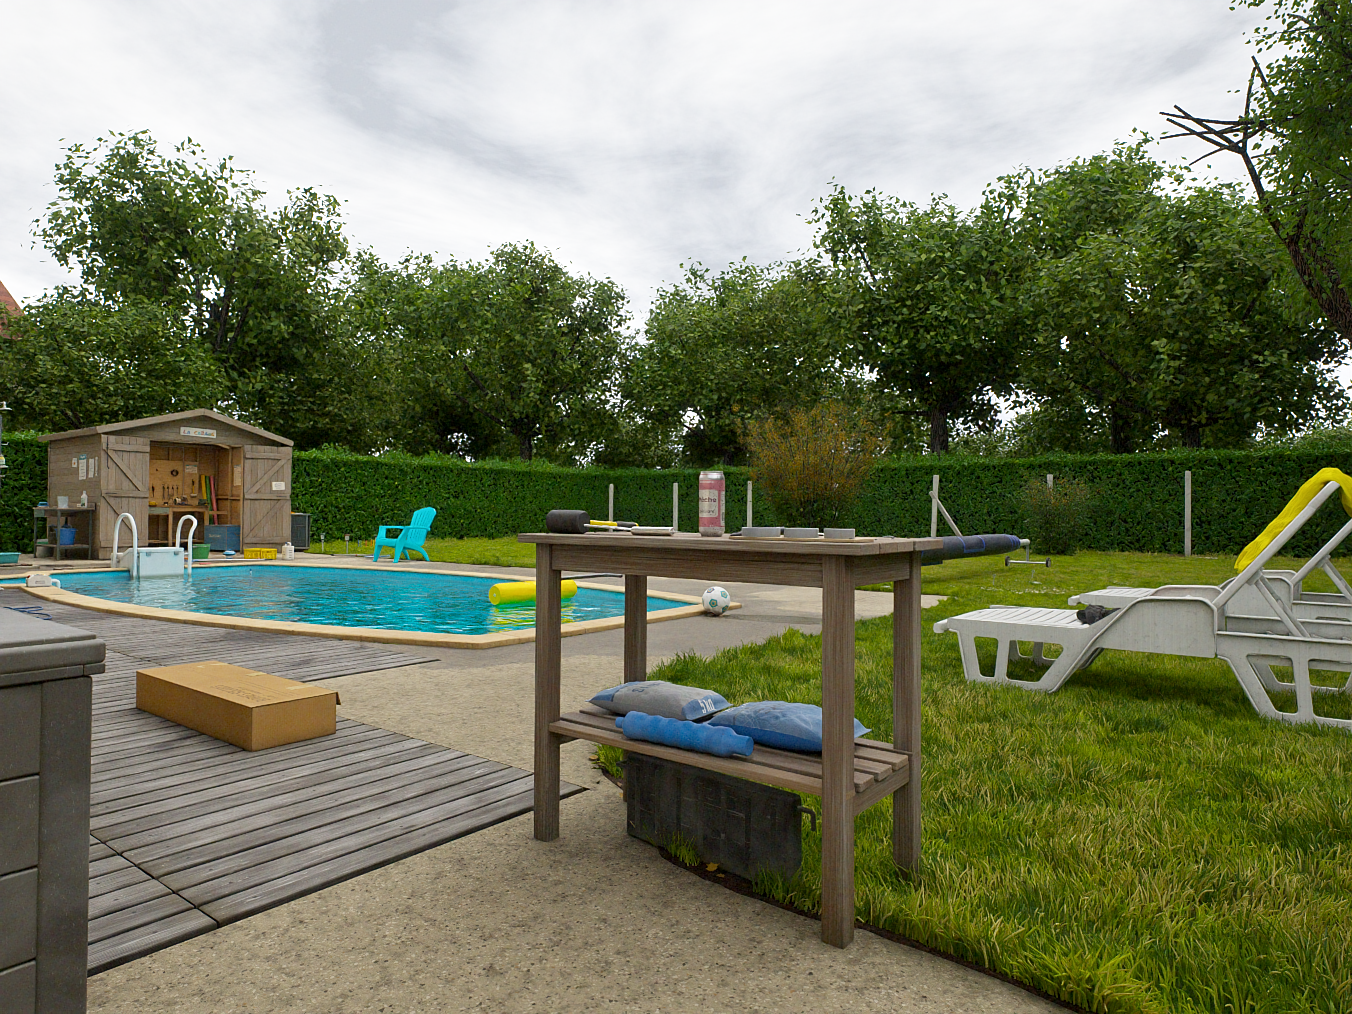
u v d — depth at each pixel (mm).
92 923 1541
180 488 15931
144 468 13223
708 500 1831
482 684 3730
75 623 5604
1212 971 1373
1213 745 2659
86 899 1000
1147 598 3337
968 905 1482
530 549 16778
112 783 2327
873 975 1395
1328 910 1575
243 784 2326
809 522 14104
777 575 1586
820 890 1664
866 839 1974
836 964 1428
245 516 14477
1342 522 15468
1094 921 1544
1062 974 1311
